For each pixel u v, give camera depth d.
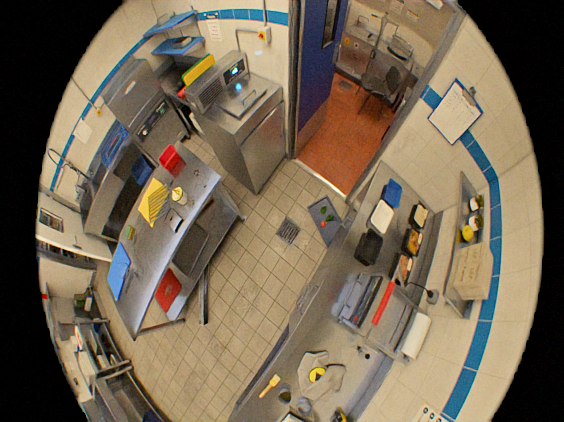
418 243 1.053
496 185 0.467
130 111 1.154
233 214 1.803
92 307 1.560
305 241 2.000
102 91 0.837
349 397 0.862
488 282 0.364
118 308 0.942
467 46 0.209
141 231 1.091
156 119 1.576
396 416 0.525
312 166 2.211
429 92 0.573
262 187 2.142
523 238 0.216
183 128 2.084
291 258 1.959
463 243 0.562
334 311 0.992
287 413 0.843
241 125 1.164
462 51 0.253
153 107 1.440
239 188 2.140
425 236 1.094
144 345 1.658
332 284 1.027
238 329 1.783
